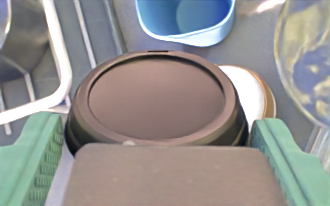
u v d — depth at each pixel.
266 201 0.079
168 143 0.186
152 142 0.186
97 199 0.077
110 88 0.212
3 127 0.503
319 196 0.150
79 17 0.489
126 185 0.082
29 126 0.193
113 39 0.485
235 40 0.469
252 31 0.467
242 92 0.360
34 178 0.159
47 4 0.371
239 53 0.468
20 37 0.444
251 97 0.359
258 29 0.466
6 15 0.502
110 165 0.088
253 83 0.359
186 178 0.085
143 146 0.096
